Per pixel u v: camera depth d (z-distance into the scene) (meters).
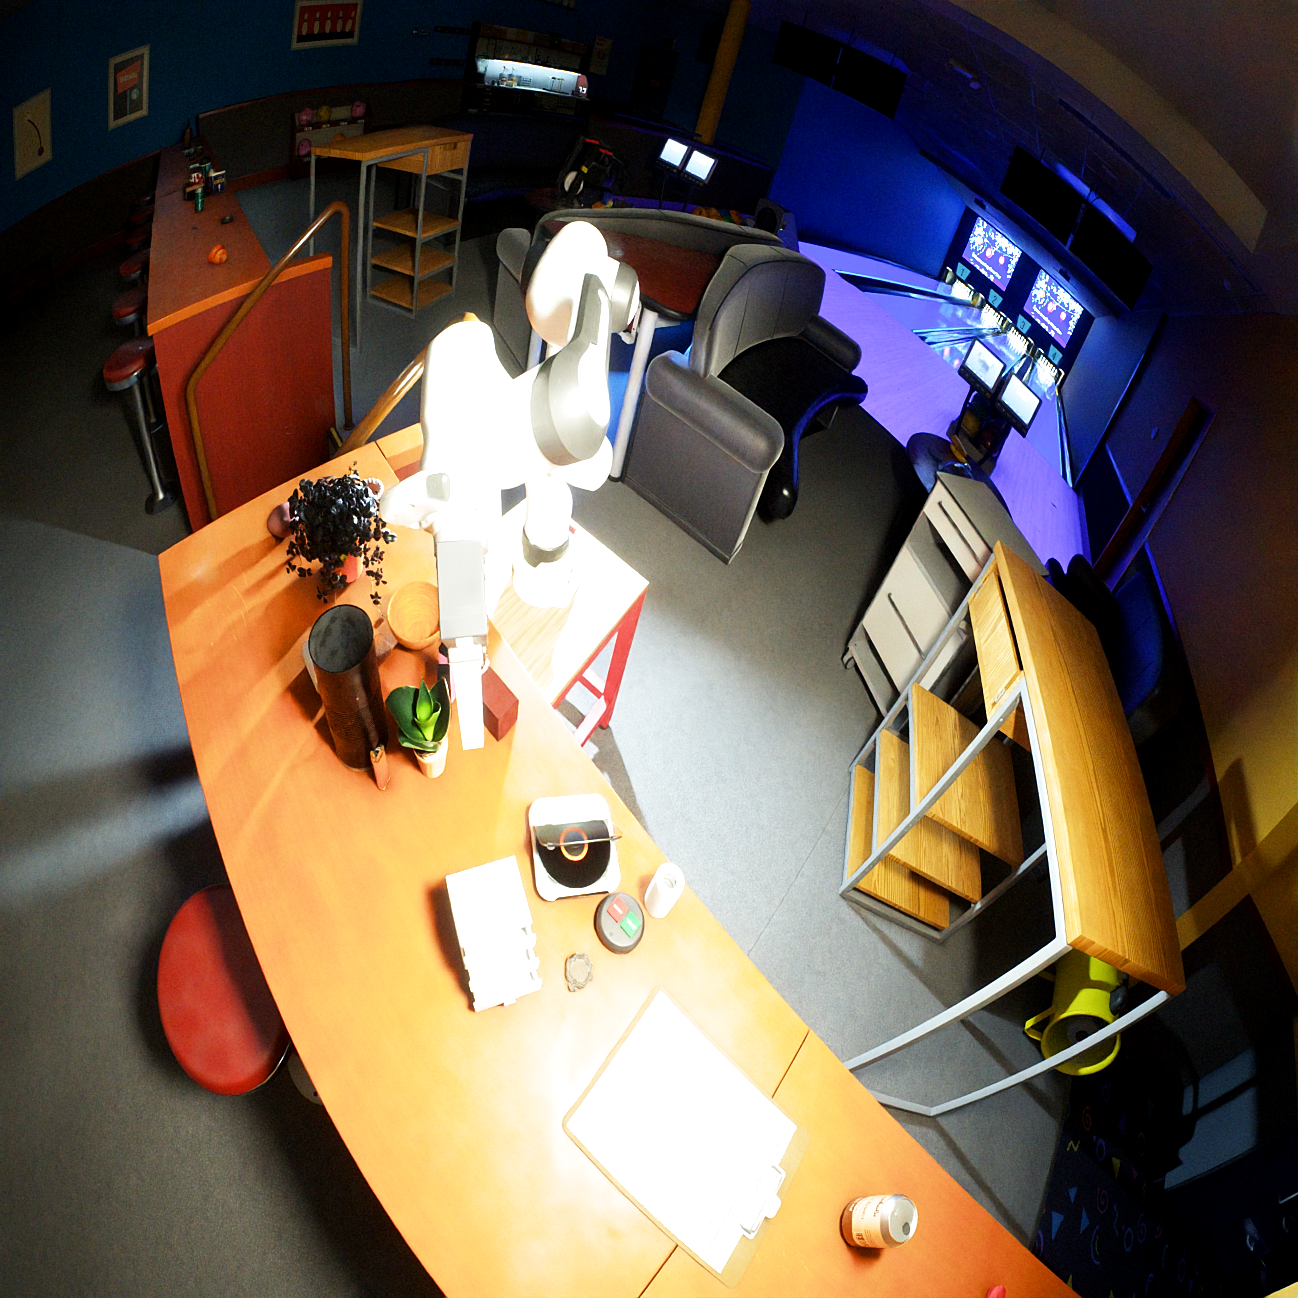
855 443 3.989
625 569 1.484
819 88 7.437
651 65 8.792
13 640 1.171
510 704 0.859
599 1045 0.661
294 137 4.182
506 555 1.372
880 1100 1.340
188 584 0.784
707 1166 0.598
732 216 5.414
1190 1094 1.302
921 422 5.051
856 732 2.220
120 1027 0.877
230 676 0.736
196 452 1.606
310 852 0.655
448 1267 0.430
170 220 1.749
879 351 6.131
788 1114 0.667
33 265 2.158
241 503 1.974
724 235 2.909
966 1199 0.620
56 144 1.828
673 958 0.766
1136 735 1.598
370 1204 1.030
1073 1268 1.015
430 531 0.518
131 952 1.025
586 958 0.717
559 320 0.652
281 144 4.252
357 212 4.103
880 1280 0.531
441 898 0.701
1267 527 1.533
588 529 2.384
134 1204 0.603
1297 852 0.885
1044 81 2.481
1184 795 1.634
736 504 2.368
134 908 1.103
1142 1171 1.254
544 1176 0.539
